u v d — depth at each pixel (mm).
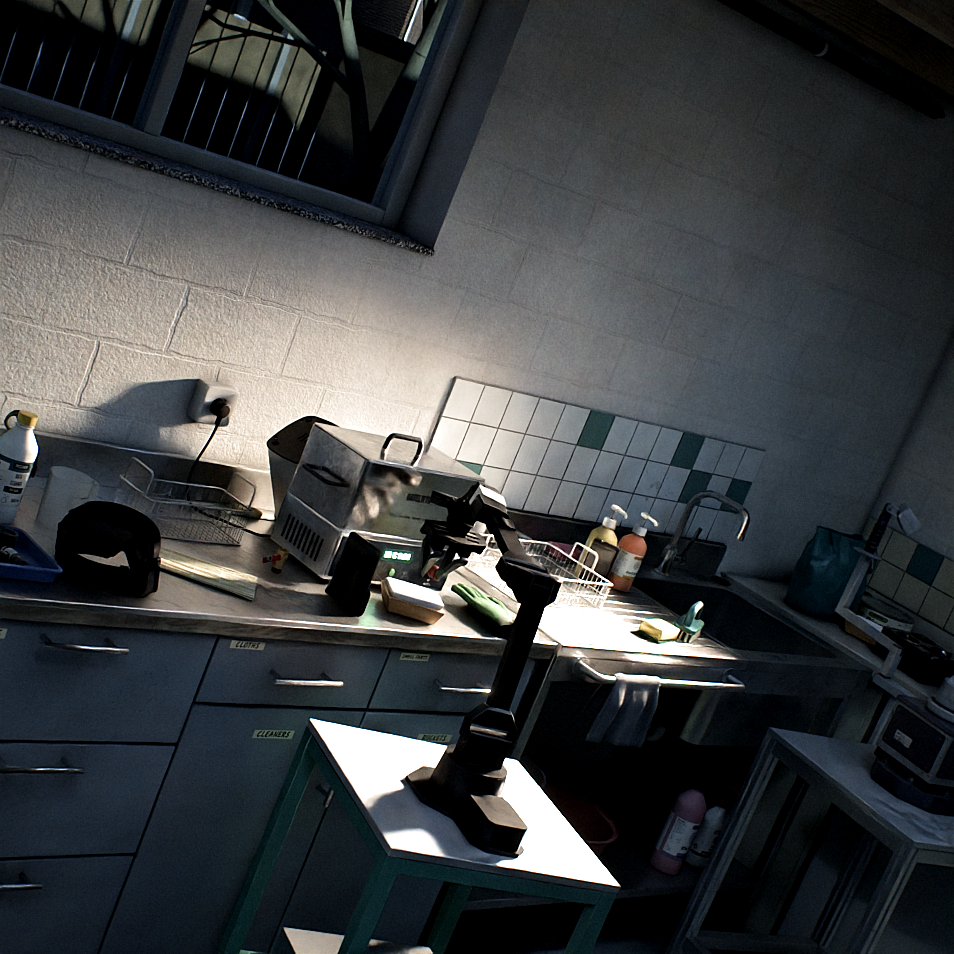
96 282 3377
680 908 5017
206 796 3296
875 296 5064
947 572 5328
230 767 3304
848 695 4667
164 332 3527
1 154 3140
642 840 4770
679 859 4597
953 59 4709
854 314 5035
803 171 4614
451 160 3887
